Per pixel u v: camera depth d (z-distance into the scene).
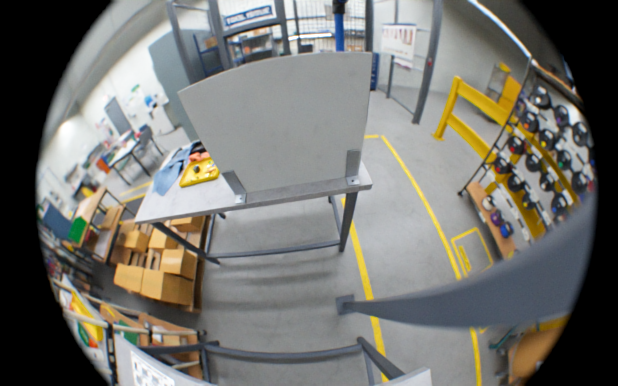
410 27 1.466
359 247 1.256
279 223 1.441
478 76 3.198
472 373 0.364
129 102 2.372
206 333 0.818
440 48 2.759
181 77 1.286
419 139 2.120
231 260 1.236
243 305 1.004
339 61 0.277
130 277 0.649
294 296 1.054
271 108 0.346
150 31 1.240
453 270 1.007
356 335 0.845
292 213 1.497
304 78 0.301
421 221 1.334
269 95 0.319
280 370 0.694
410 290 0.990
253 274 1.163
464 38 2.221
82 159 1.677
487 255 0.993
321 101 0.351
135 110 2.681
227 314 0.948
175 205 0.555
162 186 0.615
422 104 2.112
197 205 0.546
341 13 0.212
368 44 1.399
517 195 0.899
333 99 0.350
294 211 1.508
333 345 0.814
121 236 1.149
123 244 1.080
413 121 2.374
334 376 0.658
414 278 1.041
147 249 1.256
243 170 0.481
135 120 2.914
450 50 2.724
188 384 0.152
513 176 0.744
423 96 2.018
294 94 0.328
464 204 1.381
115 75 1.446
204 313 0.930
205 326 0.859
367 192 1.583
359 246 1.261
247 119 0.355
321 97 0.343
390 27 1.891
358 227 1.365
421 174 1.686
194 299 0.982
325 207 1.513
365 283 1.076
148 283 0.655
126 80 1.824
